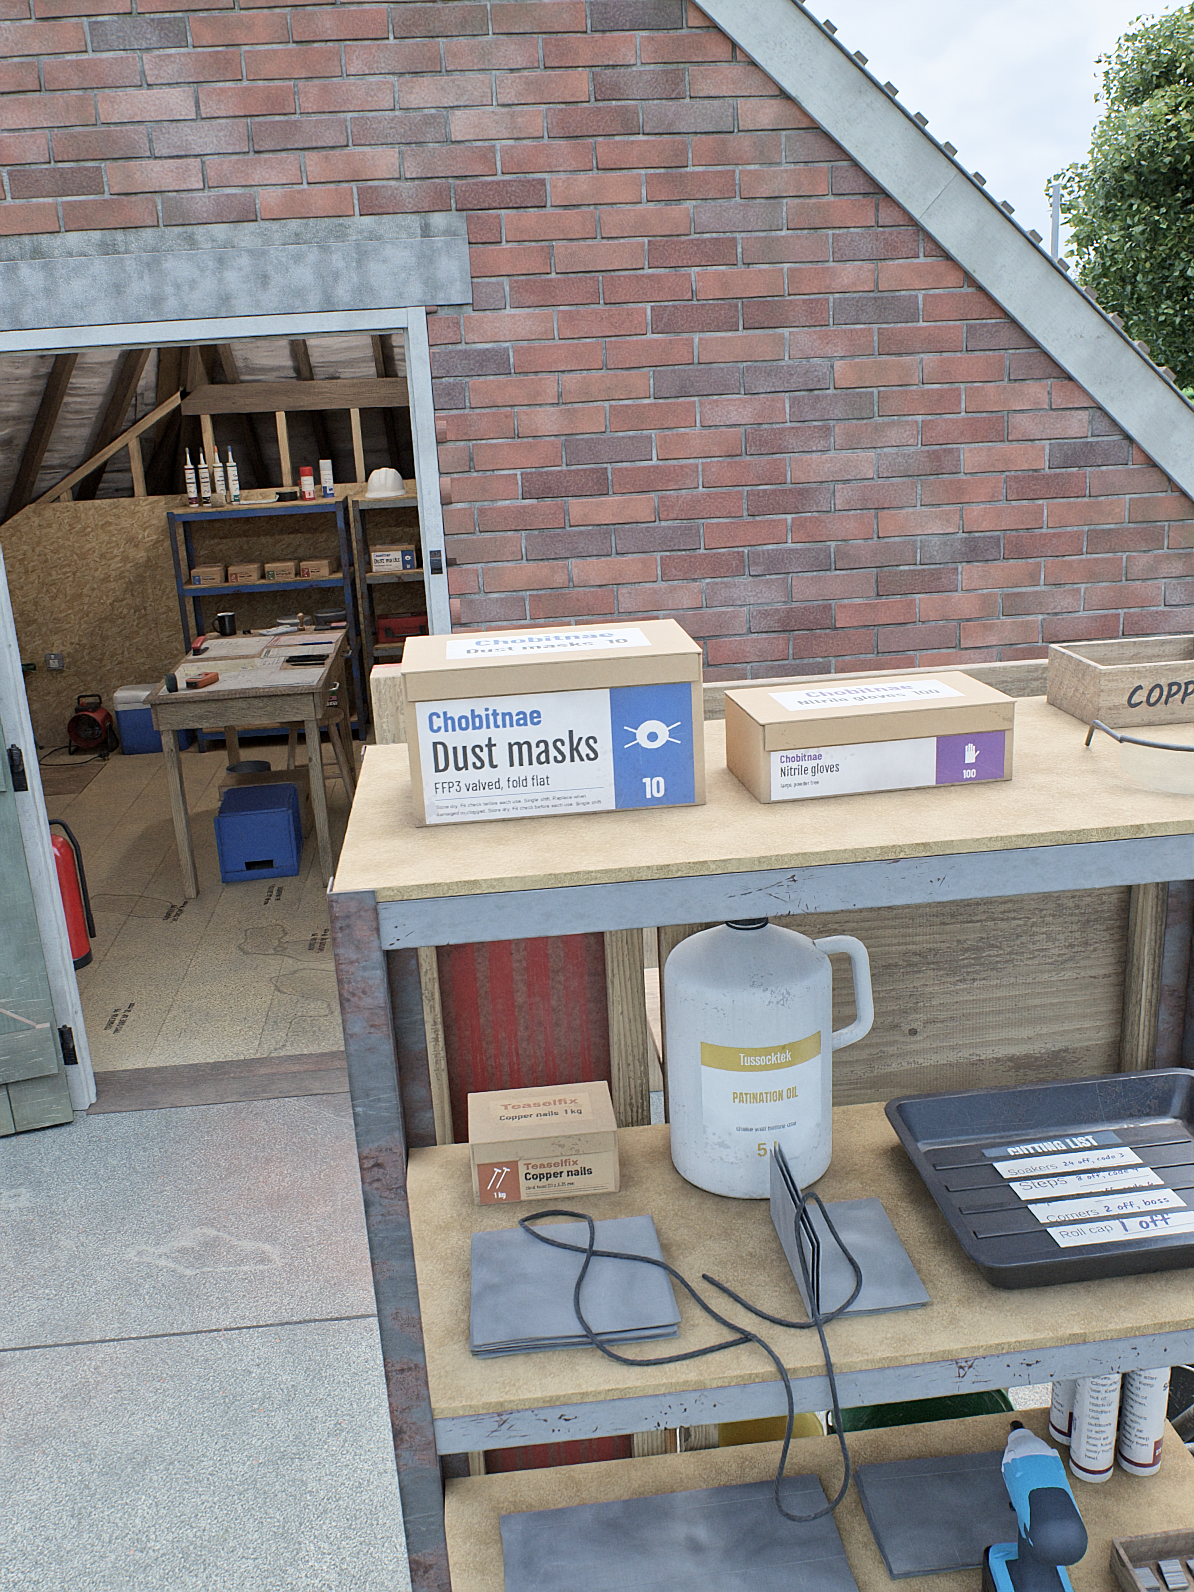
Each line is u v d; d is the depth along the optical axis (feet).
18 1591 7.229
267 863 18.472
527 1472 5.418
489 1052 5.232
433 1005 4.994
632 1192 4.626
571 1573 4.914
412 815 3.776
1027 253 10.891
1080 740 4.151
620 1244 4.260
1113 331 11.133
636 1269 4.134
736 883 3.339
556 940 5.128
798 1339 3.876
